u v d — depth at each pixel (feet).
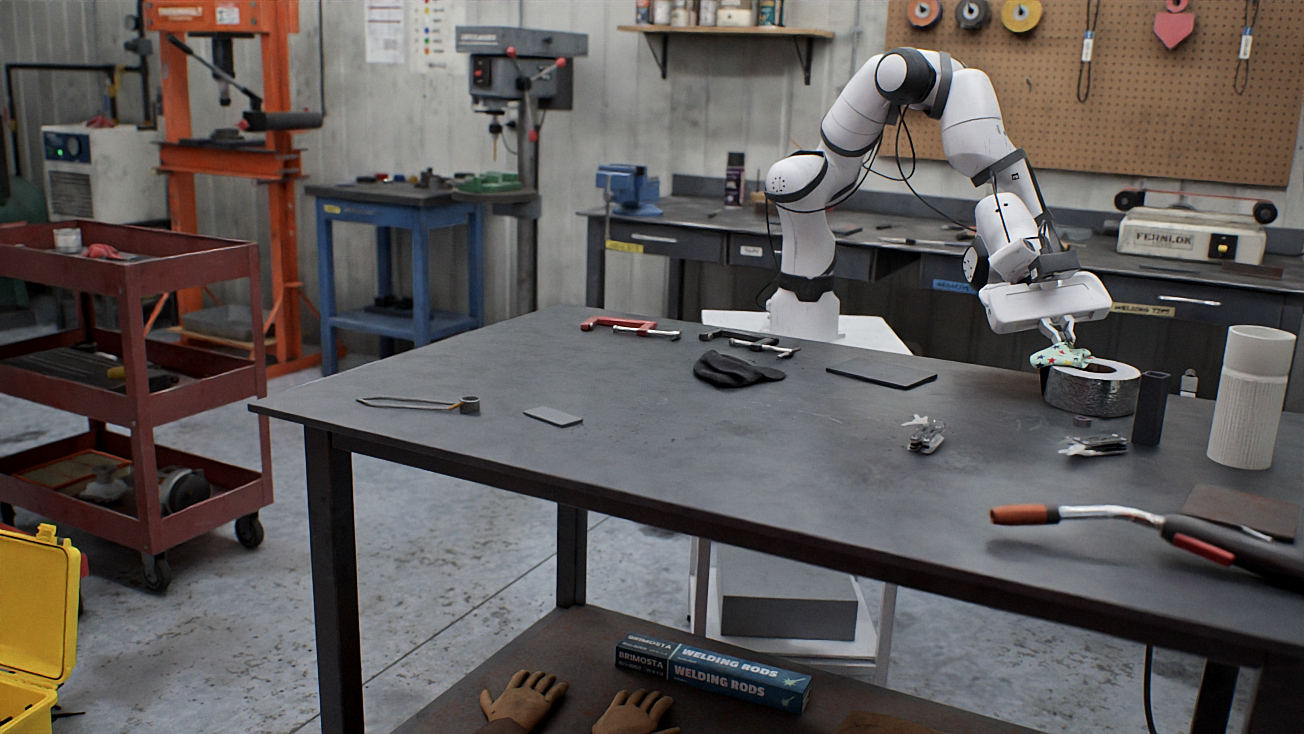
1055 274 5.587
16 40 19.305
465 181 12.297
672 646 6.742
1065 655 8.676
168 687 7.769
